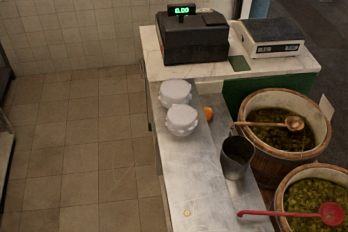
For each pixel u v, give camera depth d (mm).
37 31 2413
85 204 1874
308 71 1420
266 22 1459
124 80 2680
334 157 2144
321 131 1322
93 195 1918
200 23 1293
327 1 3878
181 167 1021
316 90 2638
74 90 2584
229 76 1366
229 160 1014
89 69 2780
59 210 1840
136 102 2495
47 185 1957
